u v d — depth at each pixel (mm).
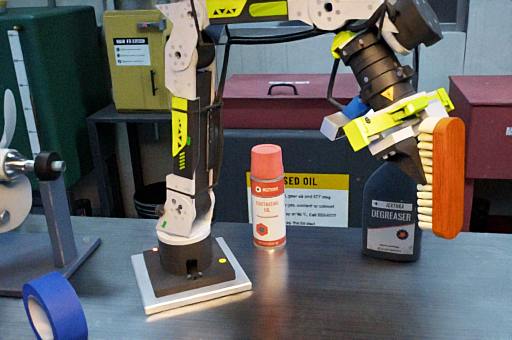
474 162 2085
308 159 2131
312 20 661
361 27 634
